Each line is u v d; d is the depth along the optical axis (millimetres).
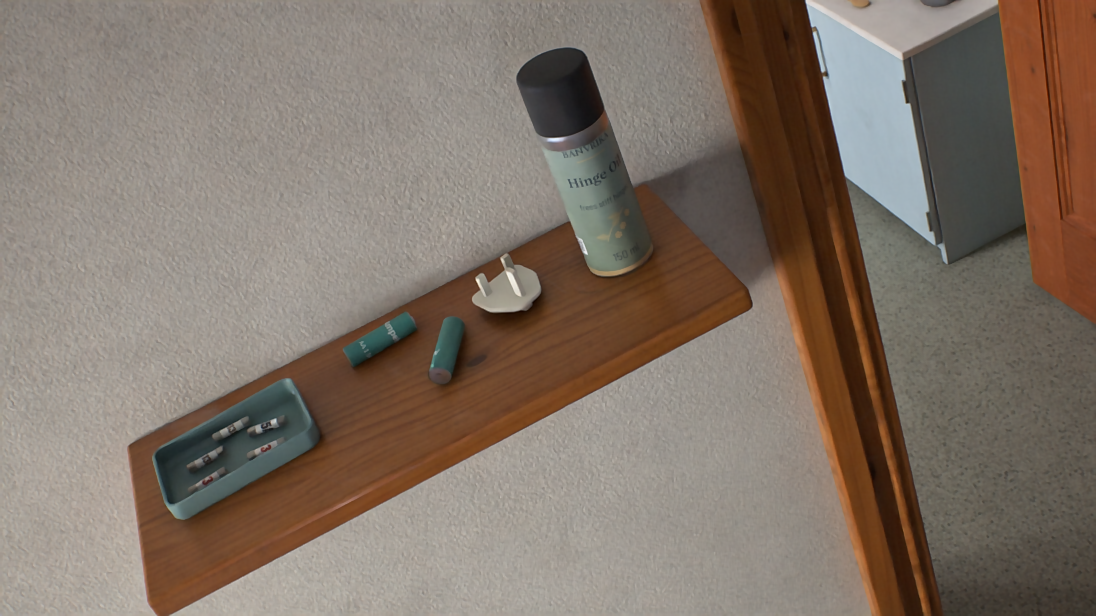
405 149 828
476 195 864
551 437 993
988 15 2380
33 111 732
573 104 750
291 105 786
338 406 816
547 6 815
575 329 801
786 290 985
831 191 953
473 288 870
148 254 800
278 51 767
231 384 867
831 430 1074
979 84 2464
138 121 757
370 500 753
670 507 1078
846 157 2859
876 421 1099
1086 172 2201
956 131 2501
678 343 780
